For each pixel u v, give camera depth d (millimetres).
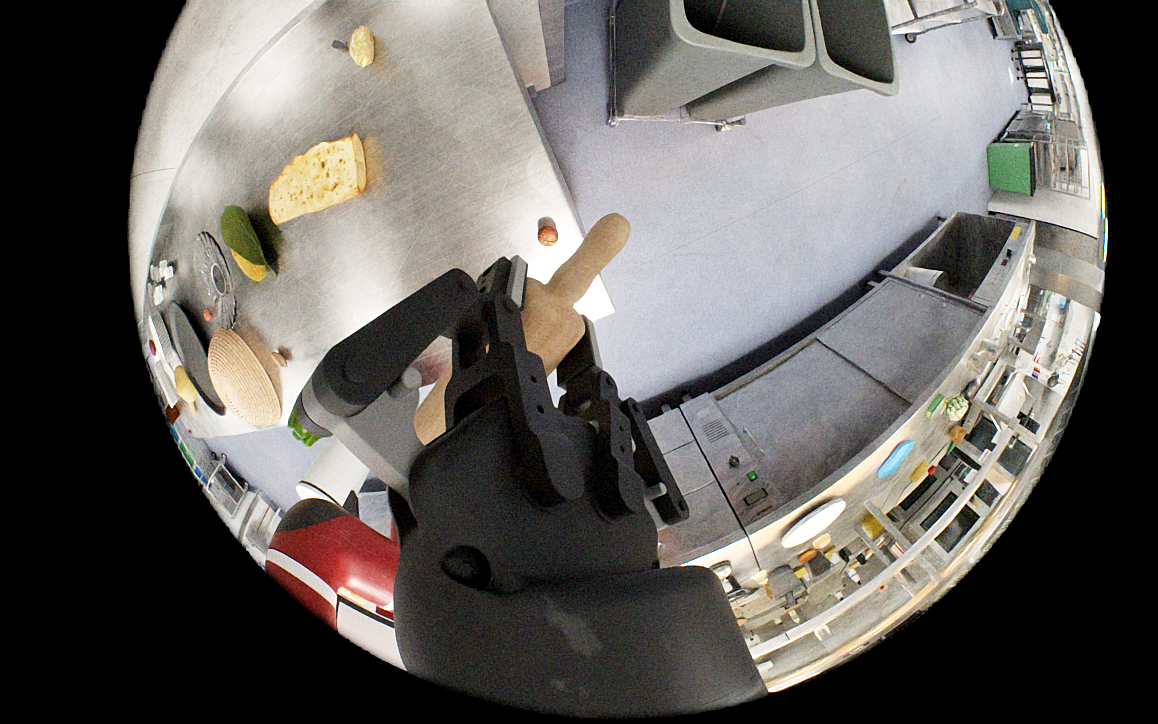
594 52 1179
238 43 163
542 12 586
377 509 1073
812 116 1394
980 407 769
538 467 54
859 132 1465
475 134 353
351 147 296
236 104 235
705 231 1399
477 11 322
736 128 1337
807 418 1032
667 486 97
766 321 1556
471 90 342
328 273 344
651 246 1368
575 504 60
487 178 365
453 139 349
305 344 350
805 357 1350
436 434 116
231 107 229
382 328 51
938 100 1576
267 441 1155
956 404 677
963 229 1547
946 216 1671
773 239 1471
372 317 367
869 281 1673
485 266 384
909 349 1003
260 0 144
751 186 1399
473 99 345
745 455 973
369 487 1362
